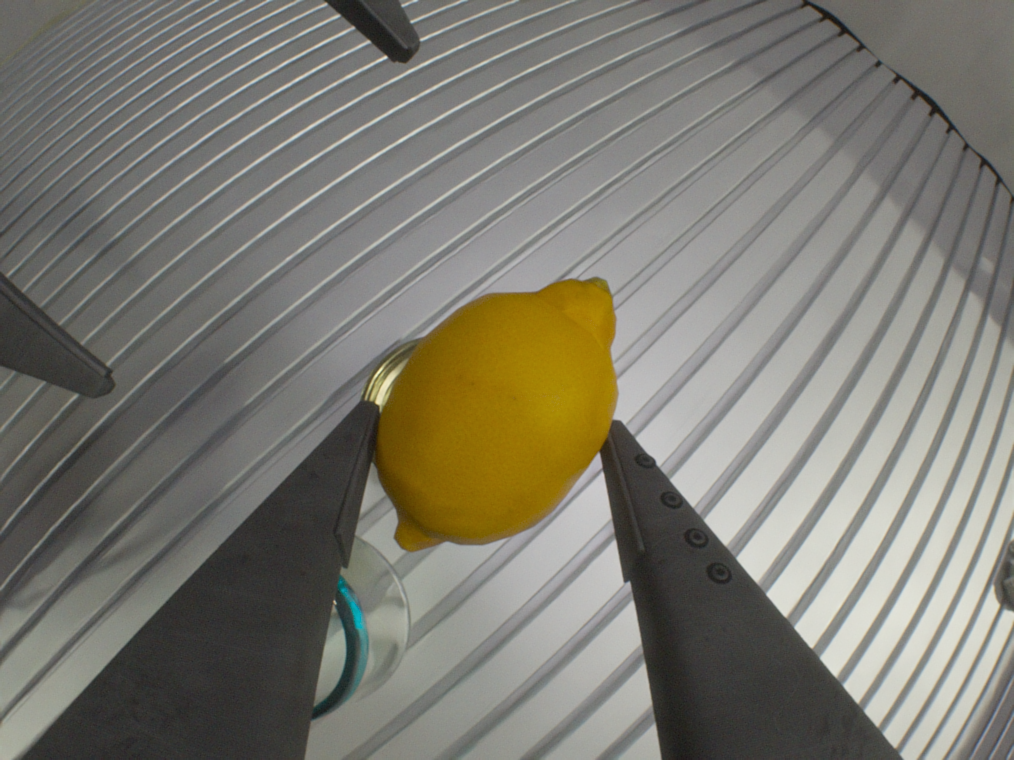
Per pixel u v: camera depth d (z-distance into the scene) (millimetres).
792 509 301
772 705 60
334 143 362
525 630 267
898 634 277
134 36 407
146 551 256
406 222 344
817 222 398
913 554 305
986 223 440
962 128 477
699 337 334
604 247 364
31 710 204
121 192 335
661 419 313
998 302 389
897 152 438
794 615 285
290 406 295
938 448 327
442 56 406
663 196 381
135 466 272
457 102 385
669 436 310
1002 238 442
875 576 290
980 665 269
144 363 293
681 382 336
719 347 333
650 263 357
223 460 280
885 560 294
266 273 322
